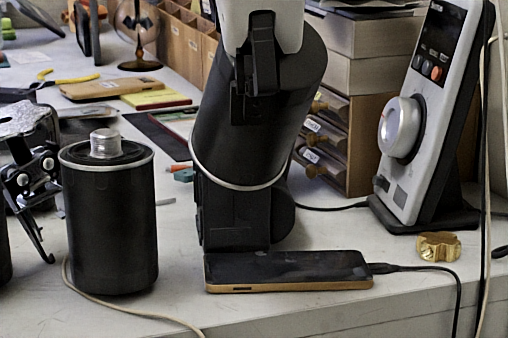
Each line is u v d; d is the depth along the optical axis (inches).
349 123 39.34
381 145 37.24
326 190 41.67
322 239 36.63
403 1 37.40
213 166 27.81
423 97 36.26
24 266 34.25
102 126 49.22
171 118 50.96
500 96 40.26
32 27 76.44
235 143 26.59
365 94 39.01
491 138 41.36
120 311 31.05
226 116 25.97
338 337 32.14
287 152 27.72
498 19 31.09
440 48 35.34
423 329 33.37
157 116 51.46
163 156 45.97
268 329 30.95
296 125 26.46
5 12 73.36
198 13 60.59
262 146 26.59
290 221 35.04
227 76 25.02
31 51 67.98
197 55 57.21
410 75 37.78
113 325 30.16
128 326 30.11
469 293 33.46
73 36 73.05
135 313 30.73
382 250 35.68
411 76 37.67
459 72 34.21
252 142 26.41
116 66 63.70
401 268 33.85
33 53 67.21
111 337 29.45
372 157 40.29
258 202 34.03
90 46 65.70
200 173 33.47
